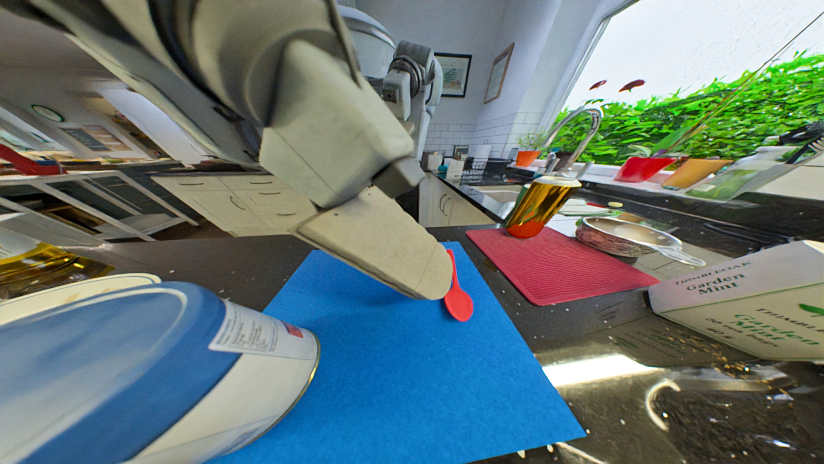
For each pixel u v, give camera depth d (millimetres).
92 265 250
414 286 131
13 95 2409
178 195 1274
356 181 80
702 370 135
